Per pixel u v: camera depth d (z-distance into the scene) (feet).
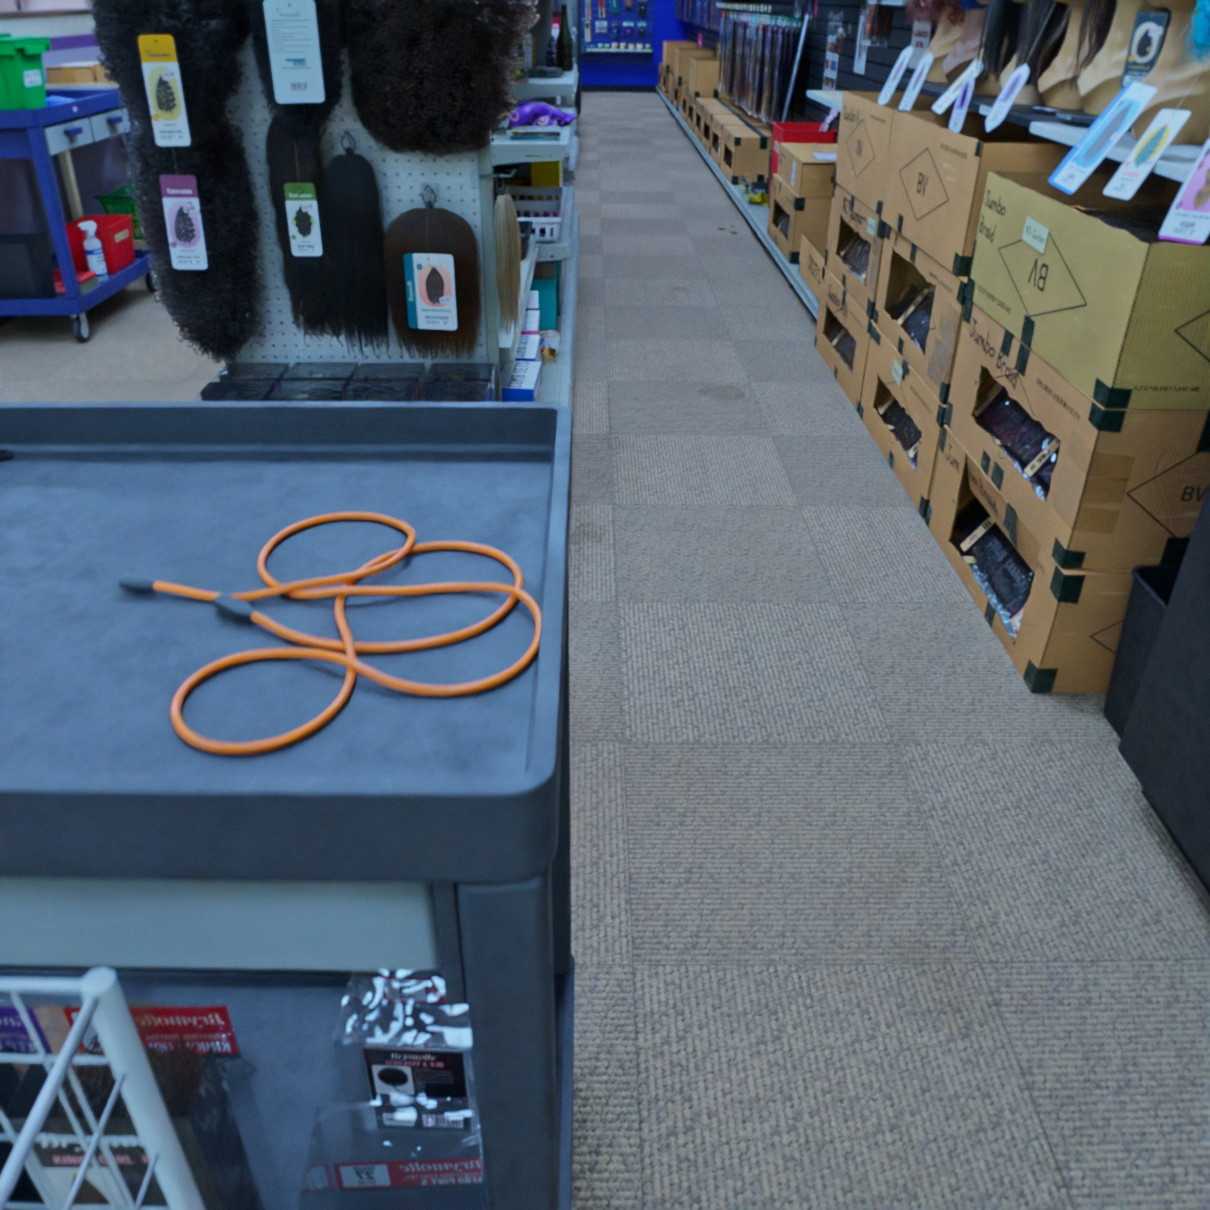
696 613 7.395
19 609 2.155
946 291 8.183
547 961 1.711
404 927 1.774
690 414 10.846
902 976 4.670
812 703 6.475
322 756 1.754
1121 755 5.564
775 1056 4.313
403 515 2.555
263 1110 3.581
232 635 2.077
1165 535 6.054
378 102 6.185
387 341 7.197
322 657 1.974
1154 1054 4.313
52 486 2.690
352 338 7.258
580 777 5.849
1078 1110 4.093
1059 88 7.770
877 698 6.526
